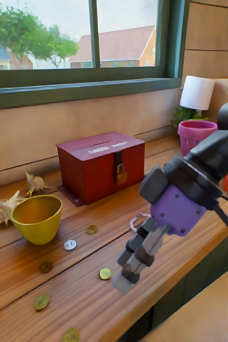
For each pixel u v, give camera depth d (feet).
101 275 1.240
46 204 1.609
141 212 1.741
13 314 1.070
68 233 1.572
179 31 3.166
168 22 3.268
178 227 0.711
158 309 1.467
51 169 2.547
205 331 1.222
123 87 2.791
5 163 2.200
